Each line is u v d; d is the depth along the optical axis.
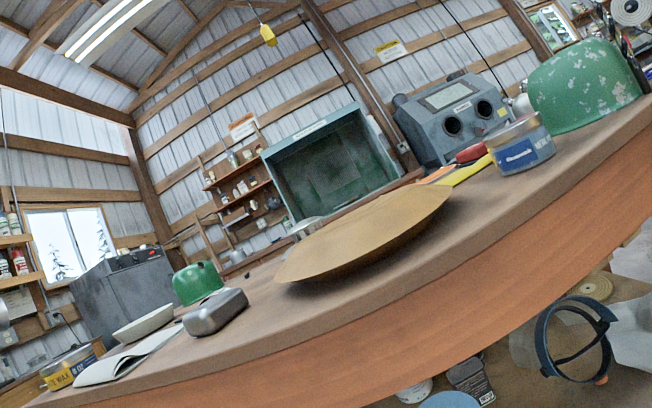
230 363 0.190
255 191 2.586
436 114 2.001
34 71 1.575
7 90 1.359
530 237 0.175
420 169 1.902
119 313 1.296
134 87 2.732
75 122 2.088
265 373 0.189
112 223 2.124
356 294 0.188
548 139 0.224
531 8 2.497
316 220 0.668
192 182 2.817
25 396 0.640
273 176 2.028
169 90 2.880
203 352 0.205
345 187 2.442
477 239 0.177
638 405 0.252
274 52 2.779
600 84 0.217
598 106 0.226
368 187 2.426
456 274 0.180
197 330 0.253
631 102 0.202
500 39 2.569
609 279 0.545
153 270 1.694
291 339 0.186
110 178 2.338
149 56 2.630
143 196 2.683
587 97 0.233
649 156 0.164
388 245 0.212
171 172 2.845
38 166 1.512
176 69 2.745
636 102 0.192
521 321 0.173
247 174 2.674
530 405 0.397
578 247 0.170
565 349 0.465
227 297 0.292
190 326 0.256
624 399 0.276
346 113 1.961
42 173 1.531
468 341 0.177
